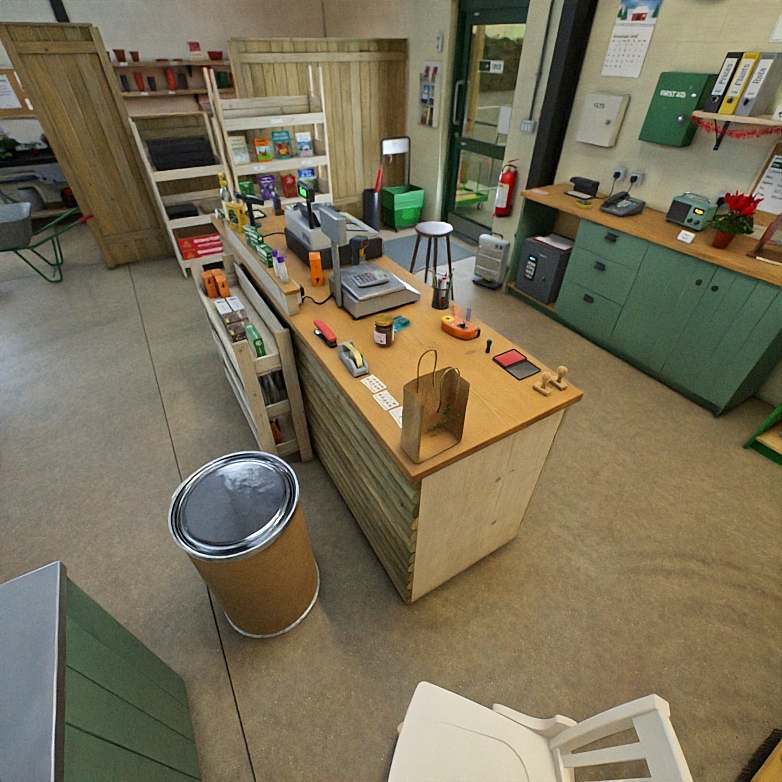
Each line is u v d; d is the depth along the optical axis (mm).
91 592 1777
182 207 3946
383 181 5291
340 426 1720
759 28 2189
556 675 1548
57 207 5195
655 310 2693
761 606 1740
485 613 1716
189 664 1573
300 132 4481
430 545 1490
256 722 1440
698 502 2132
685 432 2514
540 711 1465
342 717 1451
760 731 1424
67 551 1919
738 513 2083
